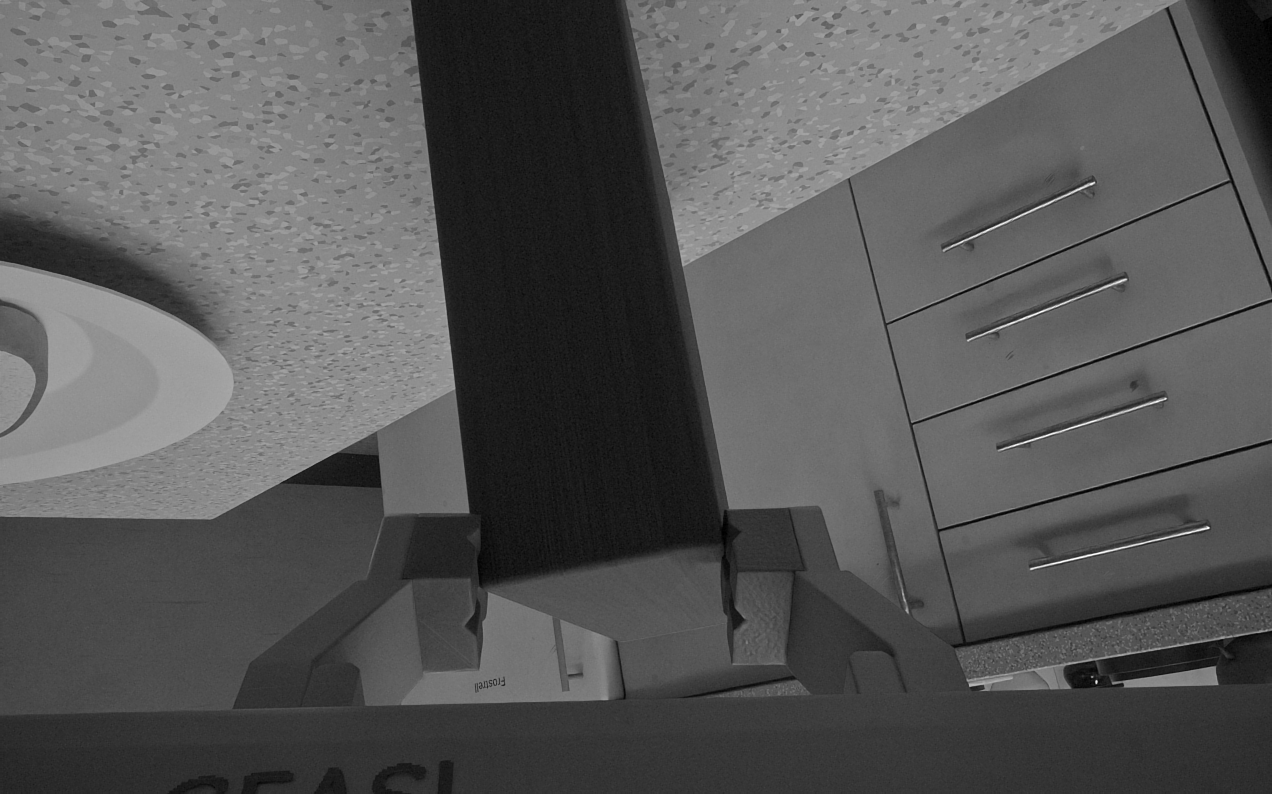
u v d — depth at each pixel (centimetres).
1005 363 135.2
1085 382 128.1
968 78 29.2
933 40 27.1
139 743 11.3
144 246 30.4
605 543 16.0
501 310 17.3
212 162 27.0
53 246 29.6
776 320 160.4
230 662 274.0
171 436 41.0
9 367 32.7
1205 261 120.7
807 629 15.3
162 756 11.2
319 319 37.2
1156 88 126.7
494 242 17.7
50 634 246.6
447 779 10.9
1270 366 115.0
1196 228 121.8
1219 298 119.2
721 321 167.6
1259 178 121.1
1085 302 129.3
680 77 26.8
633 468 16.3
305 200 29.5
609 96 18.2
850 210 153.8
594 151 18.0
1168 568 119.4
